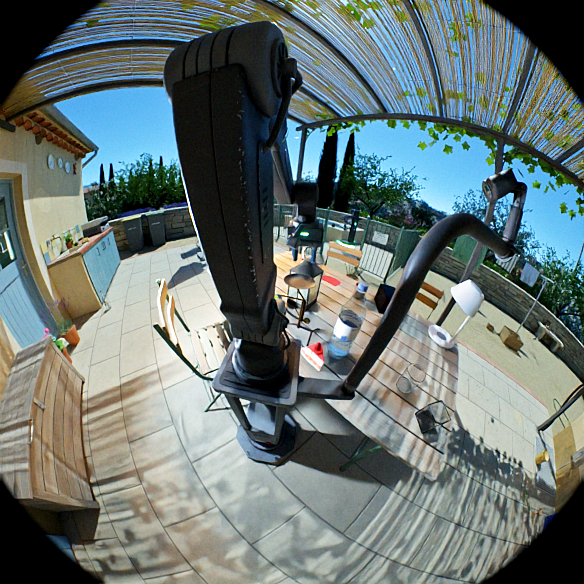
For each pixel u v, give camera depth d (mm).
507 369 1085
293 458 727
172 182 5086
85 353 866
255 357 287
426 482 453
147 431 640
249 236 117
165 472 468
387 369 556
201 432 770
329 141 7873
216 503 412
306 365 560
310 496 520
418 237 4757
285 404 290
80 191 1283
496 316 2418
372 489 519
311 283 594
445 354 612
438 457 239
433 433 314
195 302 1912
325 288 1057
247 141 73
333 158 8476
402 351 637
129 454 448
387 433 347
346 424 932
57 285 817
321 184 9450
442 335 713
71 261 932
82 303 1189
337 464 693
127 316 1468
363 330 745
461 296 548
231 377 324
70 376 495
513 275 3181
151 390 901
